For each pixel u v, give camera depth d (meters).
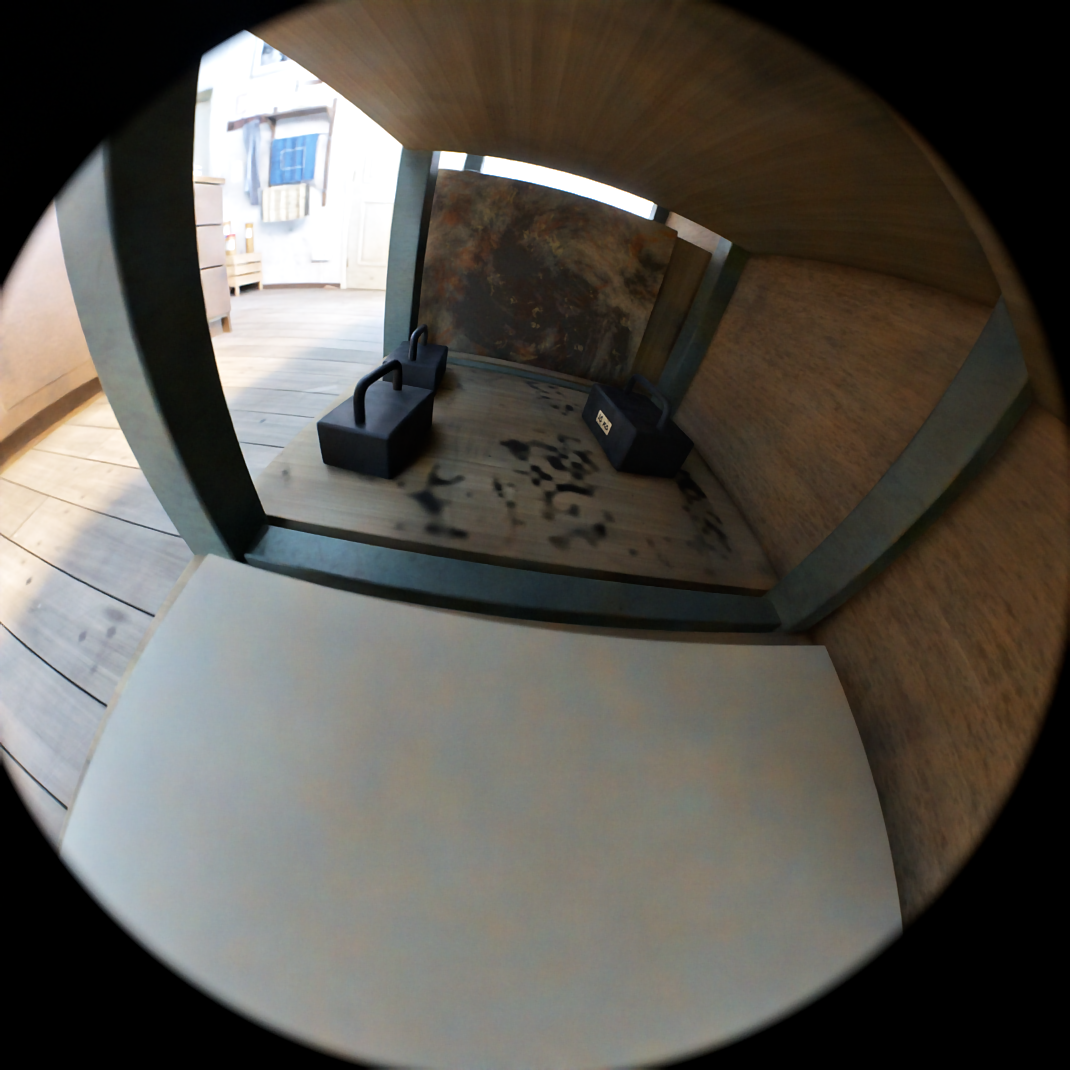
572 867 0.087
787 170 0.134
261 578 0.147
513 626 0.167
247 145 1.134
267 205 1.530
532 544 0.309
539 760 0.120
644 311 0.631
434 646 0.149
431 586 0.252
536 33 0.073
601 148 0.240
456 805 0.100
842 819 0.096
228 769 0.082
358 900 0.064
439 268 0.575
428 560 0.269
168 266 0.086
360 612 0.151
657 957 0.057
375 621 0.150
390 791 0.098
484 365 0.660
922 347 0.161
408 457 0.365
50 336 0.292
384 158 1.536
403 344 0.512
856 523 0.229
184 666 0.102
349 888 0.066
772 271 0.369
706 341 0.561
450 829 0.093
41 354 0.283
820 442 0.314
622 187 0.356
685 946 0.059
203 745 0.083
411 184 0.371
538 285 0.605
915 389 0.179
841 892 0.062
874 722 0.181
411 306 0.539
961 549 0.134
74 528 0.294
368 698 0.123
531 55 0.097
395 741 0.113
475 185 0.458
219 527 0.191
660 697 0.151
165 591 0.310
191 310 0.115
